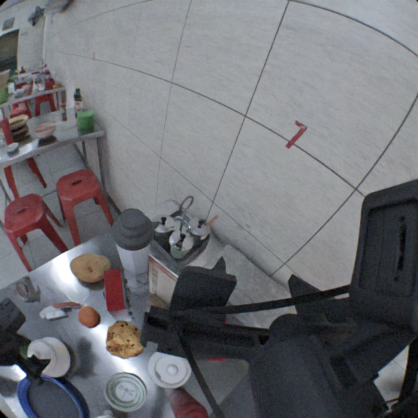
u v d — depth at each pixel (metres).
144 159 0.838
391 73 0.185
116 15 0.558
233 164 0.516
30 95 1.276
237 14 0.306
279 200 0.463
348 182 0.331
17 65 2.855
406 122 0.204
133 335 0.366
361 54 0.205
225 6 0.309
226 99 0.442
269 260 0.566
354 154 0.300
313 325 0.070
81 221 1.355
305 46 0.265
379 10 0.124
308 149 0.363
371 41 0.178
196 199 0.691
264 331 0.093
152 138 0.729
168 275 0.330
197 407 0.200
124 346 0.343
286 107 0.355
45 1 1.865
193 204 0.715
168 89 0.558
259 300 0.472
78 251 0.488
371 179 0.292
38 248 1.066
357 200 0.328
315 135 0.340
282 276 0.553
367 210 0.053
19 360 0.144
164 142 0.686
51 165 1.672
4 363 0.110
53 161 1.722
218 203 0.620
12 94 1.229
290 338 0.071
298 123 0.353
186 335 0.080
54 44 1.624
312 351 0.060
